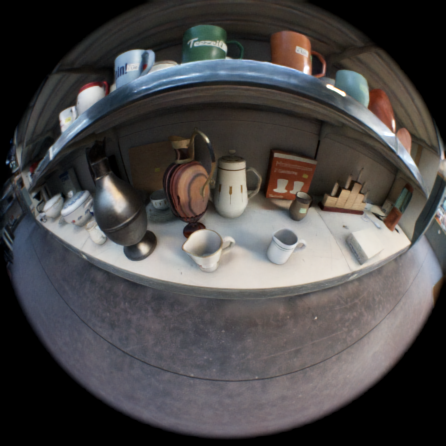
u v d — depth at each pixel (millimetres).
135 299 346
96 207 180
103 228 197
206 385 134
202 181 262
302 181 492
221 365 201
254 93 188
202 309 360
